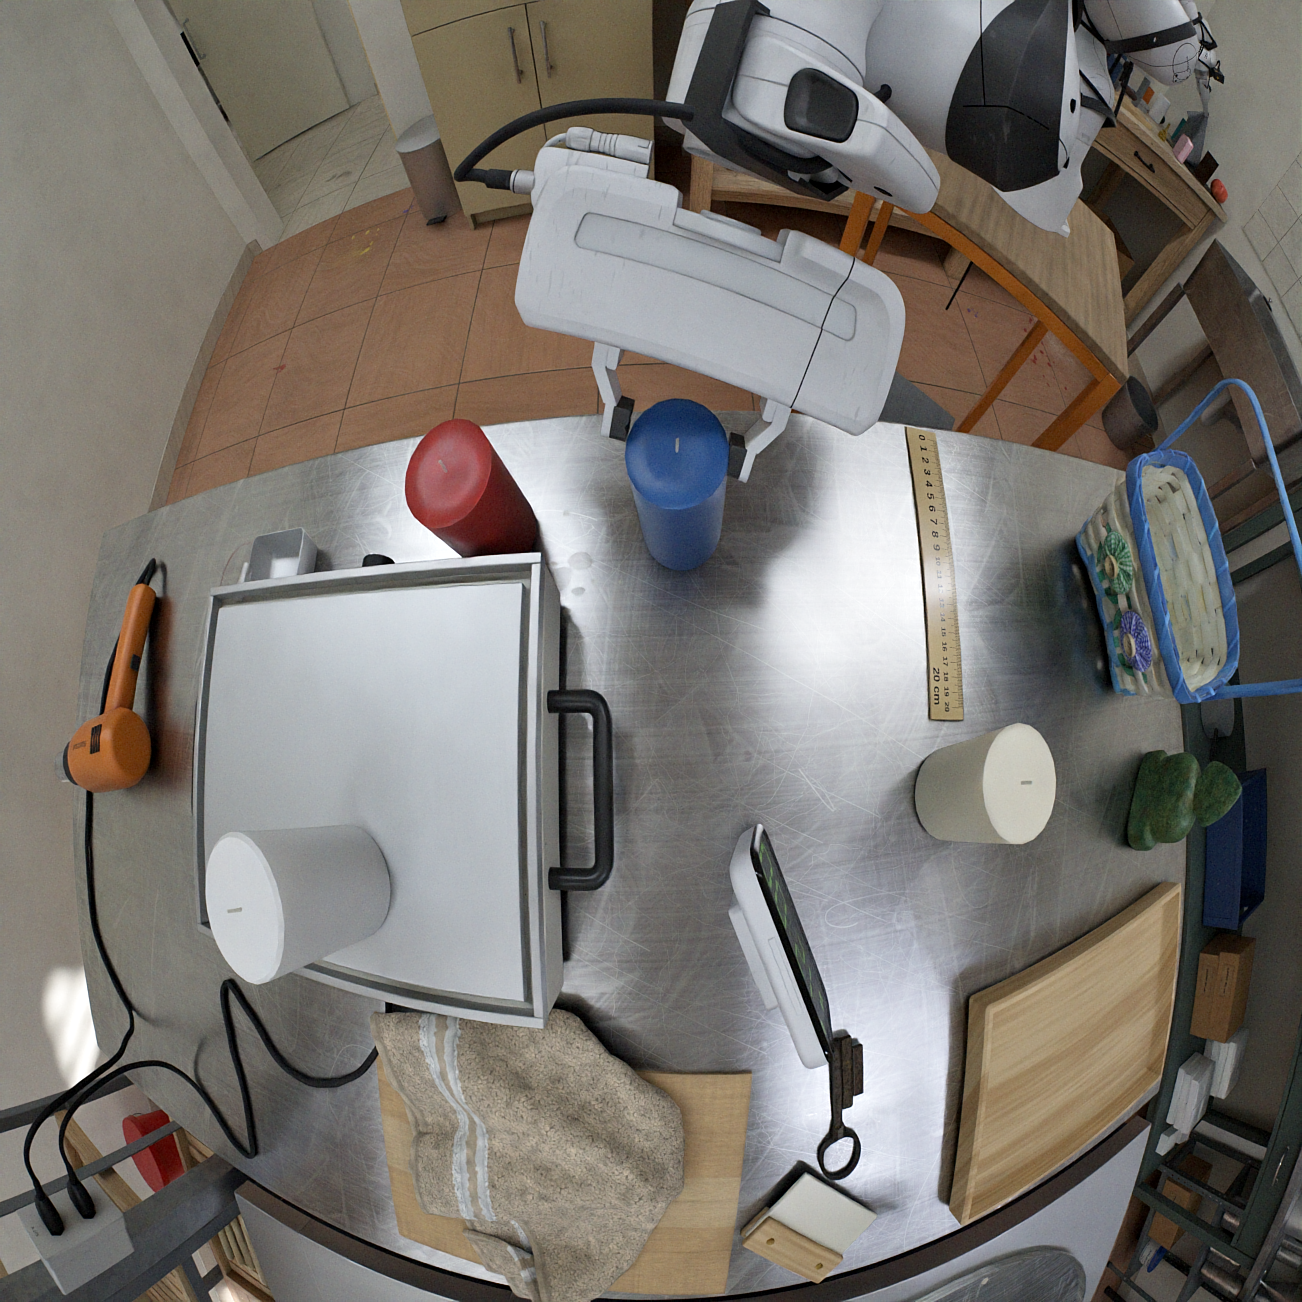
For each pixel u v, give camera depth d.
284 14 1.075
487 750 0.261
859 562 0.357
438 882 0.246
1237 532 0.675
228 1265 0.307
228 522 0.372
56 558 0.736
